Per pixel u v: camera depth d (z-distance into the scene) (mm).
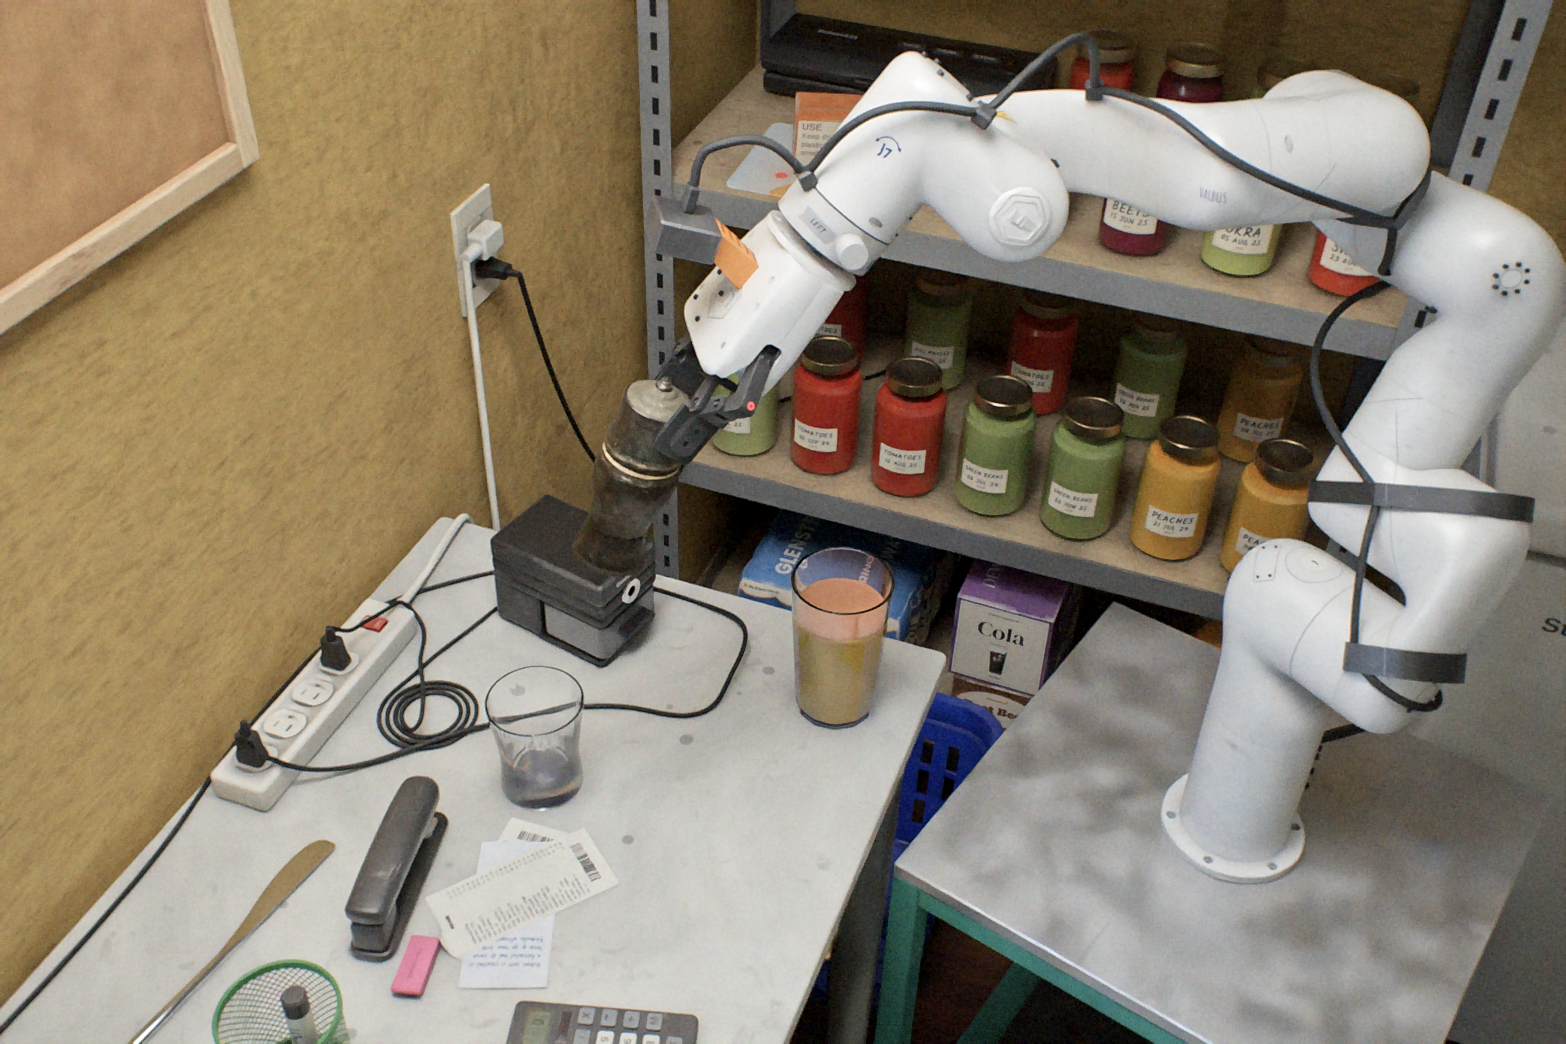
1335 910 1352
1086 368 2302
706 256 1019
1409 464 1163
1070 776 1461
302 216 1283
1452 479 1150
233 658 1344
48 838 1176
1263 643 1230
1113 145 1099
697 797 1319
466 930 1206
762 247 1052
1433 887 1374
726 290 1065
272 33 1192
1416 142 1051
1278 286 1698
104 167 1041
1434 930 1339
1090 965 1300
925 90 977
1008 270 1759
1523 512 1128
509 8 1518
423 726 1373
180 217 1144
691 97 2009
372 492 1495
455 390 1601
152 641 1234
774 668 1442
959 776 2134
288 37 1211
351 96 1307
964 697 2182
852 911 1628
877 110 970
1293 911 1349
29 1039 1129
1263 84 1836
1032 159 1004
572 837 1280
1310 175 1044
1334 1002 1280
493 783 1325
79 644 1154
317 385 1363
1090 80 1075
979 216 1011
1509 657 1613
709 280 1096
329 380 1378
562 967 1185
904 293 2337
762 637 1474
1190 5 1948
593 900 1234
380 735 1364
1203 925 1335
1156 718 1523
